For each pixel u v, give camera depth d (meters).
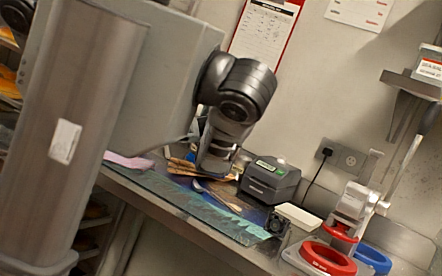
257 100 0.883
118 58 0.756
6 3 0.954
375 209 1.285
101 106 0.770
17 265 0.805
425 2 1.679
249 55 1.938
